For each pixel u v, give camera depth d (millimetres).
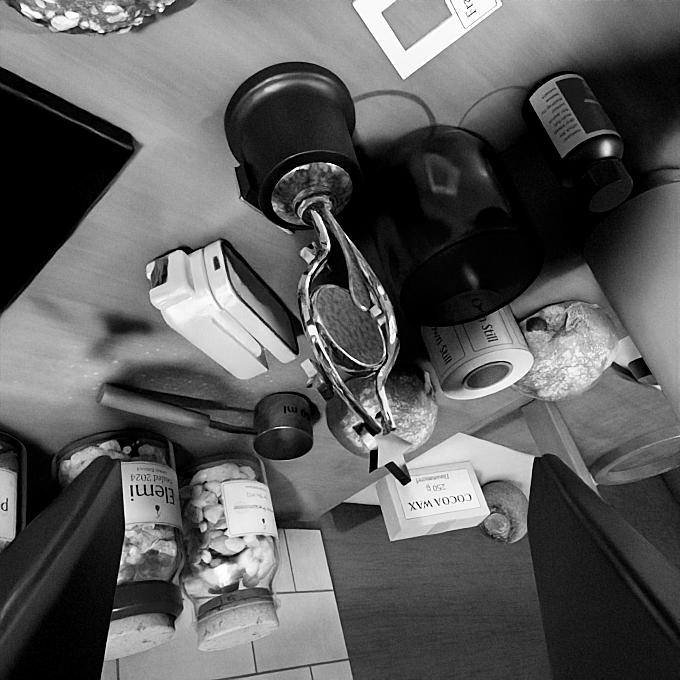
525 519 993
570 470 89
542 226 468
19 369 452
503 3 318
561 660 85
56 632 72
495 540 1005
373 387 556
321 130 302
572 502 82
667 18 352
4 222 333
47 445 542
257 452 567
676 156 444
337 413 576
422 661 902
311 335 249
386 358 279
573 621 82
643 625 67
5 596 65
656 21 351
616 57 363
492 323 499
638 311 420
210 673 671
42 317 414
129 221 367
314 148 294
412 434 568
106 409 520
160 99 312
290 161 296
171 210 368
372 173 383
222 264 376
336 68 321
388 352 281
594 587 76
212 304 374
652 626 65
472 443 881
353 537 930
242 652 707
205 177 354
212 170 352
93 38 283
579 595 80
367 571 915
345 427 569
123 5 246
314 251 290
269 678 715
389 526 884
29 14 248
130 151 316
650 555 73
